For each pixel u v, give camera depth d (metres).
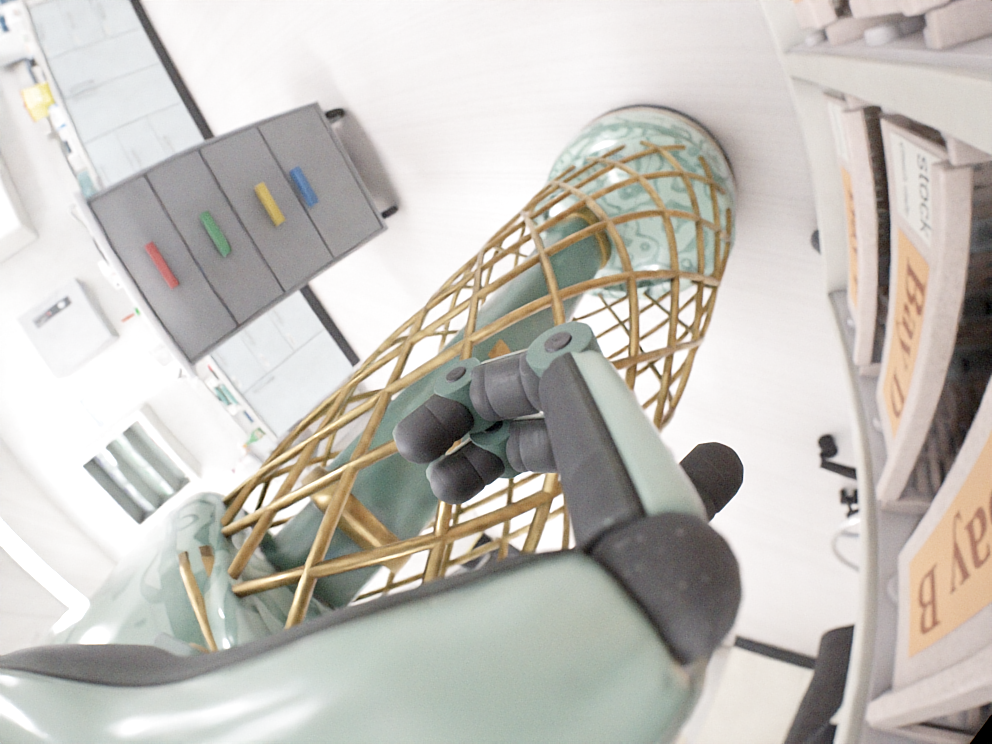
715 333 0.692
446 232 1.168
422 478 0.310
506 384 0.062
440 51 0.769
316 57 1.053
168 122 1.861
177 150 1.898
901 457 0.122
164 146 1.846
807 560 0.711
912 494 0.123
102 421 1.879
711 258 0.483
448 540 0.155
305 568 0.147
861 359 0.238
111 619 0.125
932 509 0.077
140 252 0.703
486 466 0.067
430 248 1.277
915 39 0.063
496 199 0.947
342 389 0.327
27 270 1.651
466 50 0.725
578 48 0.566
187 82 1.932
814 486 0.617
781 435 0.655
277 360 2.186
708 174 0.383
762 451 0.721
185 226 0.774
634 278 0.252
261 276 0.899
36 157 1.687
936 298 0.085
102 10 1.525
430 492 0.313
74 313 1.681
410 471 0.304
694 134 0.431
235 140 0.855
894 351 0.162
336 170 1.055
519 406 0.061
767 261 0.526
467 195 1.010
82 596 1.177
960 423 0.114
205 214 0.779
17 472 1.380
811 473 0.614
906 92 0.069
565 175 0.563
